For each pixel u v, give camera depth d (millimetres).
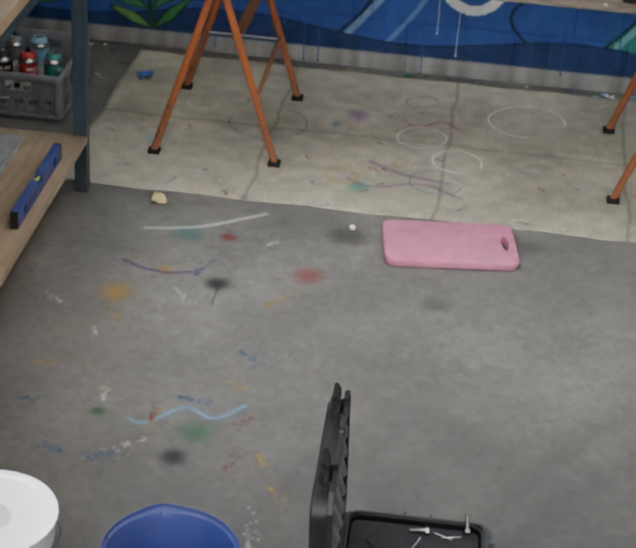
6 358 4230
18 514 3266
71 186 5089
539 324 4519
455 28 5914
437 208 5088
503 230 4929
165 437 3966
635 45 5856
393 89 5878
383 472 3889
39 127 5447
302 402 4128
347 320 4483
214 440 3966
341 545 3445
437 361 4327
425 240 4848
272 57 5470
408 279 4697
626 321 4558
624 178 5133
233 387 4168
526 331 4483
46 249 4736
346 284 4653
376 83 5916
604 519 3779
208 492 3787
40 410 4037
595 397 4218
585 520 3771
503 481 3884
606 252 4901
